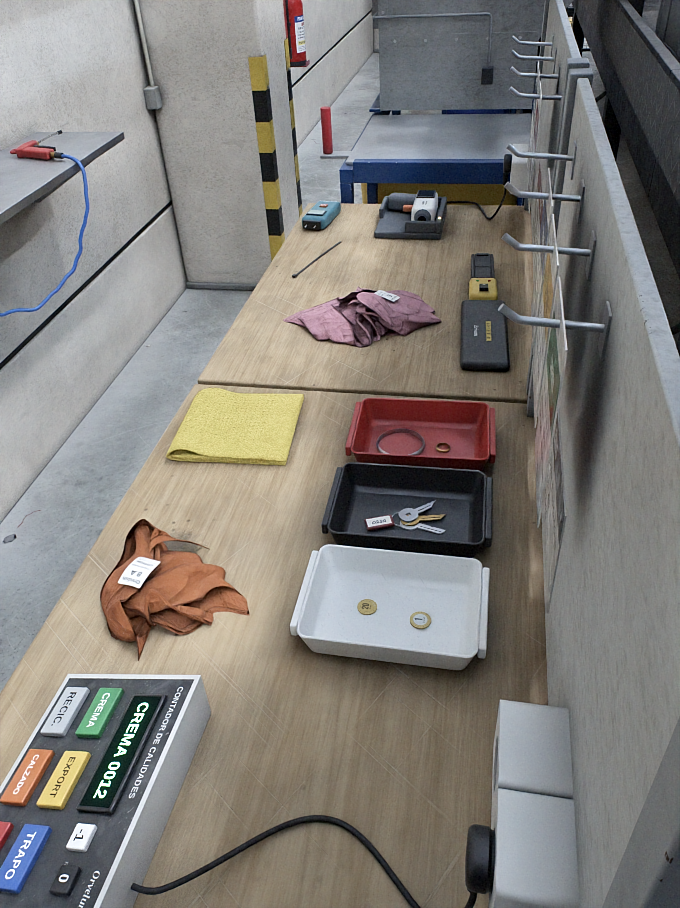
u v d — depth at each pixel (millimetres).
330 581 849
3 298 2229
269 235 3336
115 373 2948
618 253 467
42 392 2465
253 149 3113
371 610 812
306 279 1514
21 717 736
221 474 1025
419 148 1895
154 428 2663
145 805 595
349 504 950
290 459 1043
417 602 820
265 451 1042
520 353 1237
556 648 619
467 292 1427
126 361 3032
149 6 2850
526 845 457
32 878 569
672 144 1145
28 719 734
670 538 297
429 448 1039
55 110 2418
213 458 1042
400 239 1653
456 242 1623
